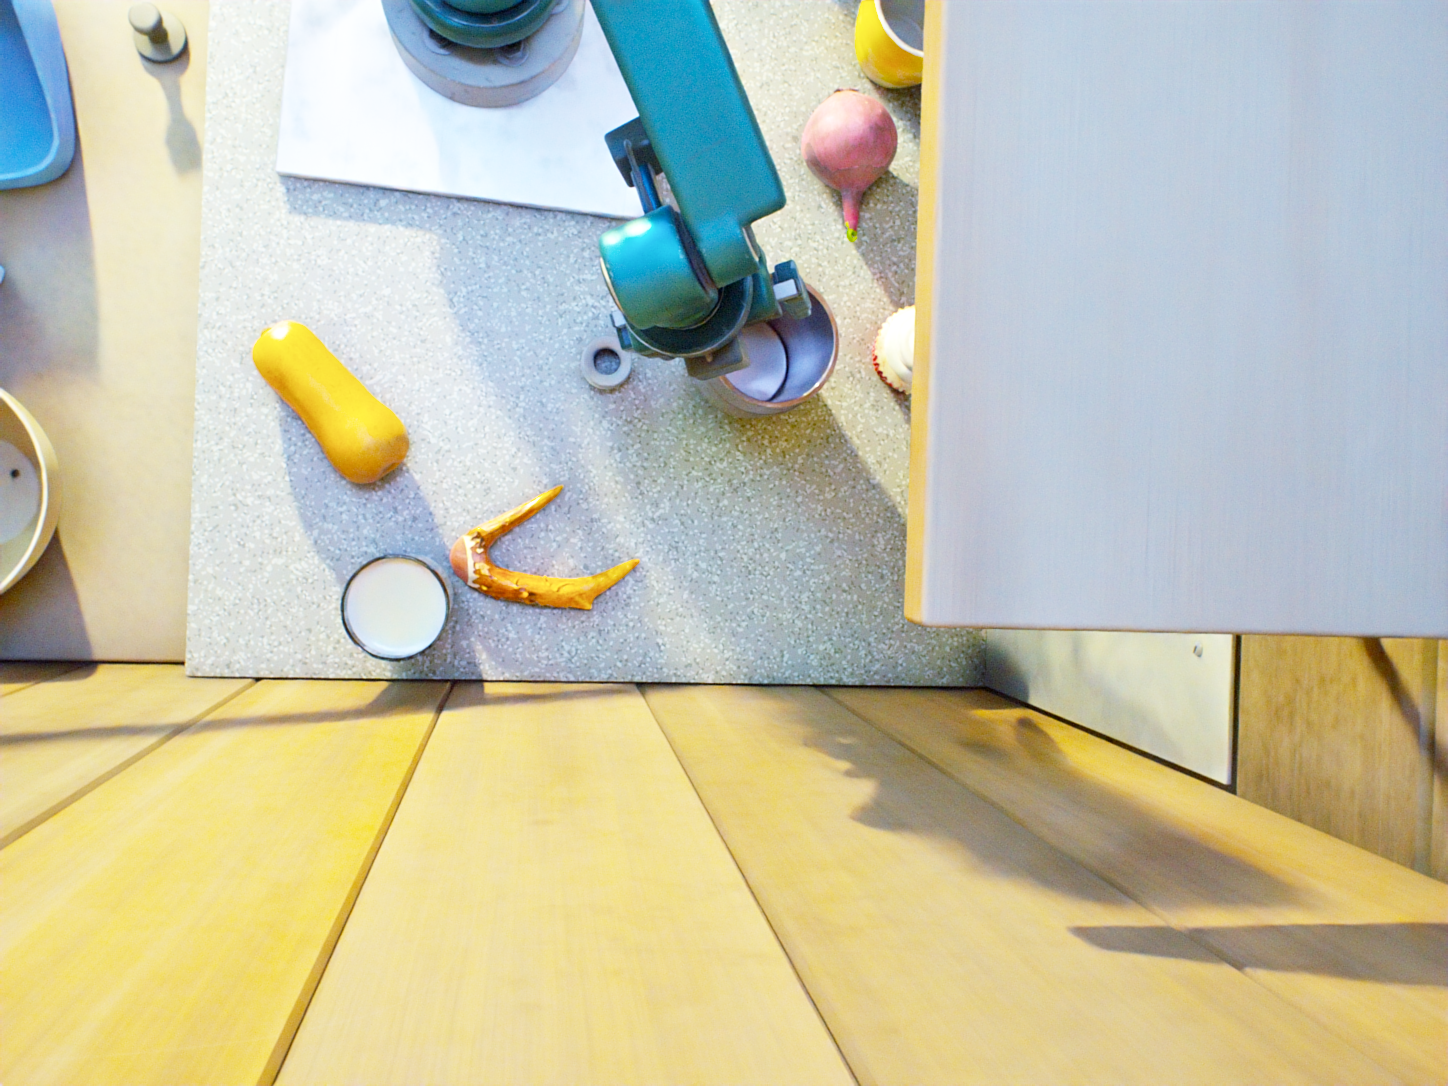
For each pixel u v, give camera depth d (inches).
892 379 36.76
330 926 15.49
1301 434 16.86
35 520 36.81
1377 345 17.02
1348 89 16.93
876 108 35.62
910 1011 13.48
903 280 38.38
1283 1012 13.83
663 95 20.24
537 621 36.76
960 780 25.52
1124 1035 13.05
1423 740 19.94
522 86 34.76
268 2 35.49
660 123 20.41
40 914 15.58
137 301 37.61
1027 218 16.25
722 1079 11.67
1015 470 16.25
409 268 36.13
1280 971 15.14
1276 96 16.77
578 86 36.42
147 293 37.65
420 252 36.18
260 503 35.56
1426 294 17.13
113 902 16.12
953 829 21.38
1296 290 16.83
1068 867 19.29
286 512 35.67
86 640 37.47
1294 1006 14.22
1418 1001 14.34
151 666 37.47
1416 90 17.08
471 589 36.47
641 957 14.74
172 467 37.80
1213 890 18.40
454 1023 12.70
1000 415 16.21
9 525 36.94
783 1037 12.65
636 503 37.18
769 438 37.78
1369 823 21.10
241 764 24.52
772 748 28.06
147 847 18.63
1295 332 16.83
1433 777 19.85
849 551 38.18
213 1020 12.63
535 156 36.24
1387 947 16.16
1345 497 16.96
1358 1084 12.10
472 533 35.87
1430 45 17.11
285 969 14.05
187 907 16.02
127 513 37.62
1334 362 16.92
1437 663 19.84
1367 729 21.22
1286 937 16.41
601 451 37.01
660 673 37.33
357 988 13.52
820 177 36.55
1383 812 20.76
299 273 35.67
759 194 20.82
